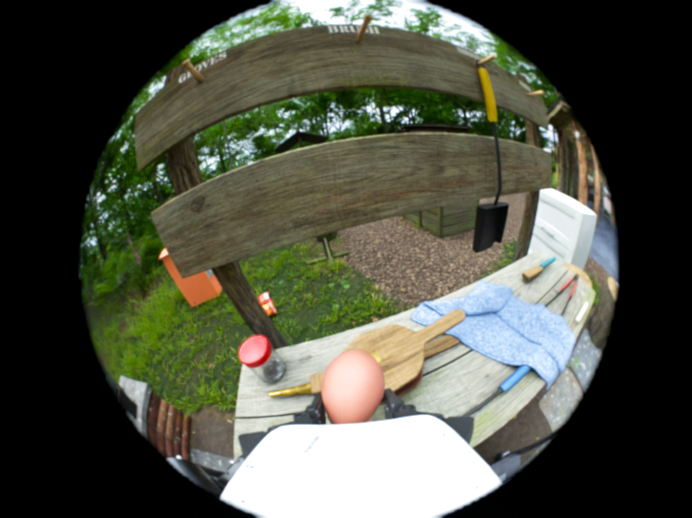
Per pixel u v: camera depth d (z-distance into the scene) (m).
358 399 0.121
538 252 0.610
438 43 0.191
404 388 0.322
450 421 0.081
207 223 0.292
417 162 0.332
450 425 0.076
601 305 0.396
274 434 0.066
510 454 0.247
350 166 0.311
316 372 0.420
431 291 1.455
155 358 1.127
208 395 0.880
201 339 1.358
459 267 1.638
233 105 0.209
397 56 0.214
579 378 0.323
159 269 3.170
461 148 0.332
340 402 0.121
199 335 1.423
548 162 0.401
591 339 0.436
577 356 0.467
